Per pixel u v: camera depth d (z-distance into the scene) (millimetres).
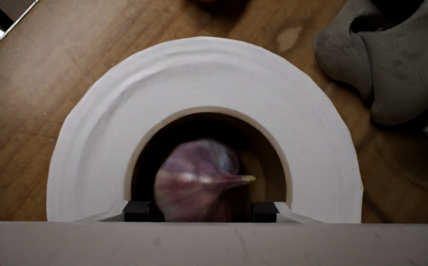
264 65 193
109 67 240
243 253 86
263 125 189
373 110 239
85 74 238
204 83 189
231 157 207
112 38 242
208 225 102
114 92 184
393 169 248
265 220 140
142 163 207
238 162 208
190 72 189
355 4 233
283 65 194
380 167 248
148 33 245
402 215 245
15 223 101
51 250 85
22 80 234
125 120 183
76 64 238
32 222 103
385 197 245
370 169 247
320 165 189
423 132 253
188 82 189
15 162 227
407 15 261
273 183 214
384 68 220
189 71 189
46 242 89
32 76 234
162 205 198
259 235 96
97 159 180
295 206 185
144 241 91
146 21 246
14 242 89
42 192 226
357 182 189
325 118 192
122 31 243
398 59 215
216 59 191
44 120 232
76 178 177
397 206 245
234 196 200
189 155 197
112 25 243
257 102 190
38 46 237
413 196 247
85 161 179
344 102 251
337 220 185
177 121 195
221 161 200
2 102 231
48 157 229
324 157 189
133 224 102
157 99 186
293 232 98
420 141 252
